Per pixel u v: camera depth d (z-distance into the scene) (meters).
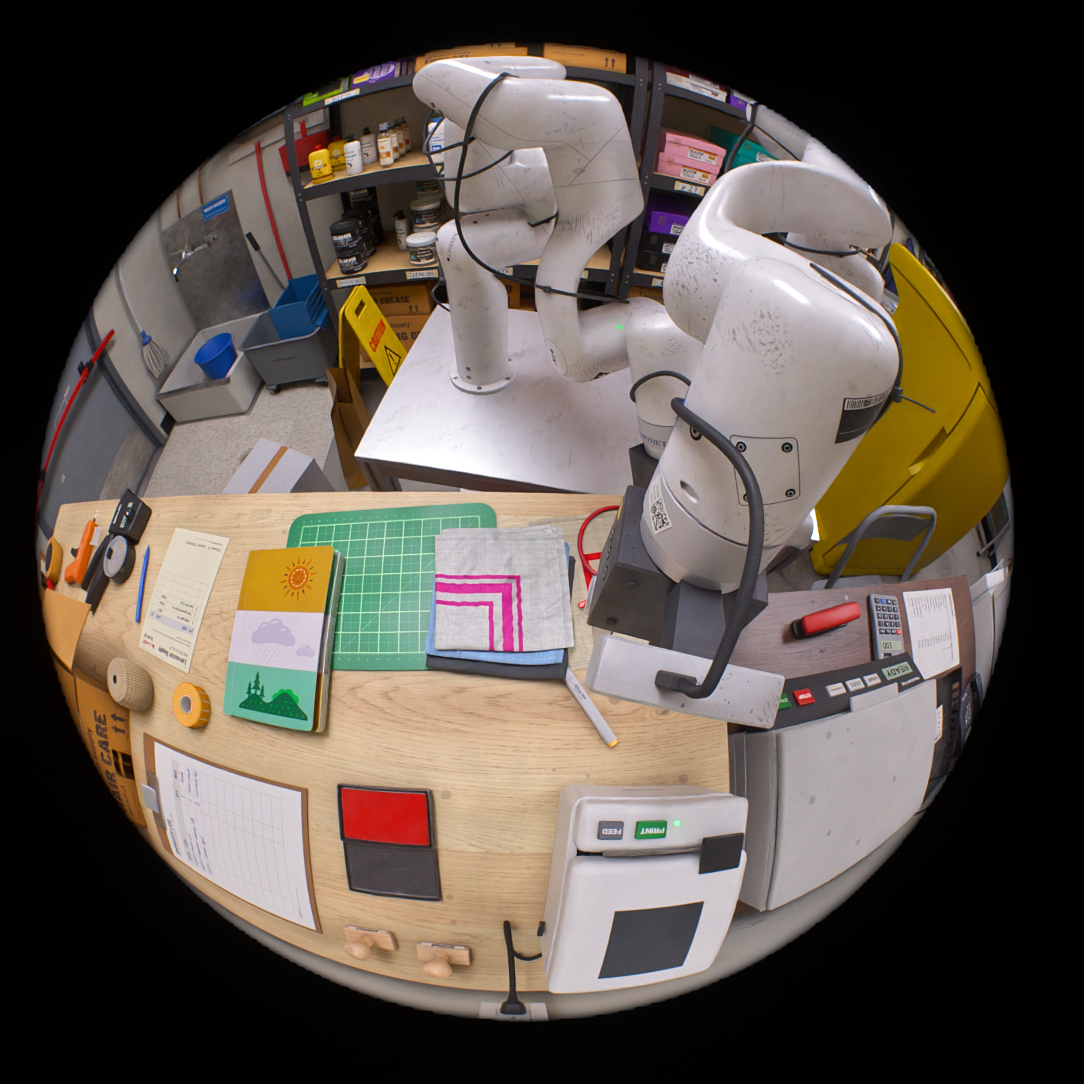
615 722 0.441
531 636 0.473
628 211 0.294
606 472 0.653
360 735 0.425
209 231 1.292
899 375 0.119
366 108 0.932
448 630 0.466
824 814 0.350
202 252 1.398
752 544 0.116
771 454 0.127
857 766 0.375
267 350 1.604
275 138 0.906
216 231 1.269
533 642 0.469
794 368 0.104
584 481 0.644
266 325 1.761
